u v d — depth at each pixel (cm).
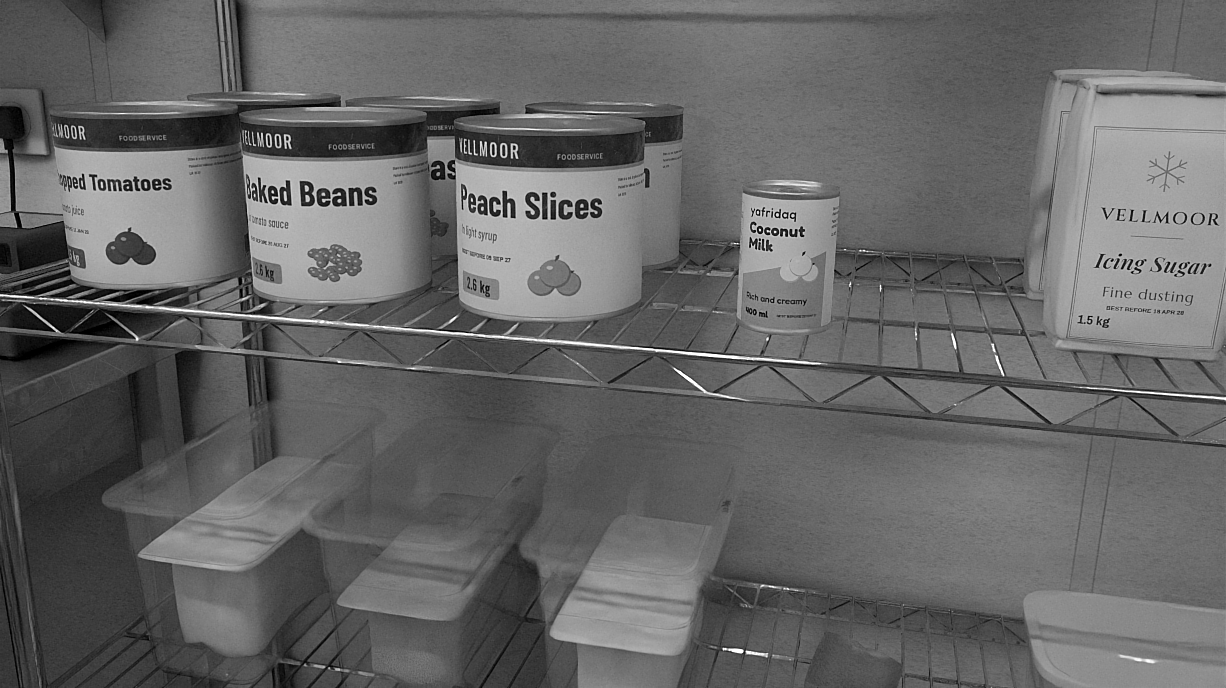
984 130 111.5
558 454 133.6
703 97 117.6
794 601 131.2
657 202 103.2
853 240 117.8
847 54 112.8
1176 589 119.5
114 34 132.8
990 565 124.0
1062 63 108.1
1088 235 76.4
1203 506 116.4
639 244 89.1
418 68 124.5
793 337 122.4
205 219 95.2
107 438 133.4
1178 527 117.7
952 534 124.1
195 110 98.0
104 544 155.2
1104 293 77.0
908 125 113.2
